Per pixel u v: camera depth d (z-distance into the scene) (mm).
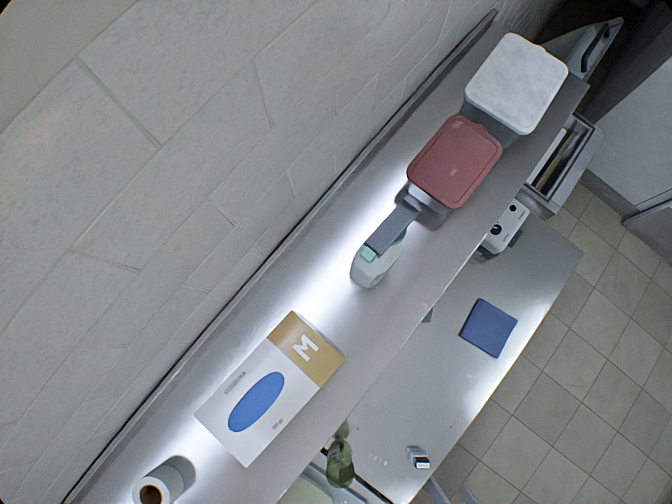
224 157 335
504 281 1280
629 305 2149
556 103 760
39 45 139
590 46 906
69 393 369
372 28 397
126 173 244
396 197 713
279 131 388
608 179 2117
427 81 734
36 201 194
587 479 1932
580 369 2071
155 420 626
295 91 359
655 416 1999
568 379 2059
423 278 679
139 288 361
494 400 2040
